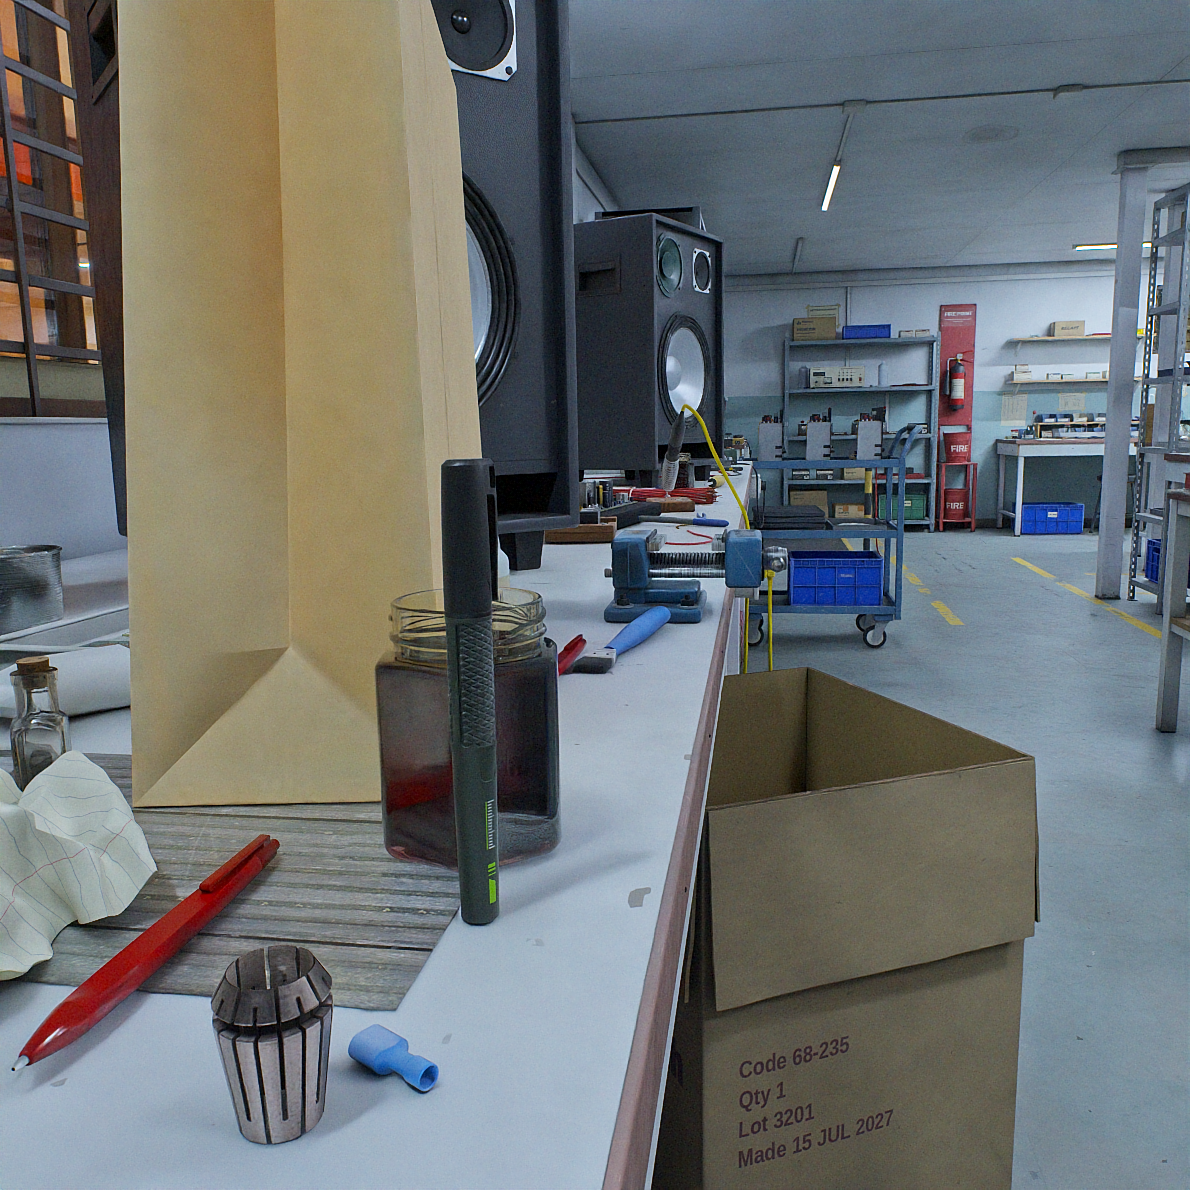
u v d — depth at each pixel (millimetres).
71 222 1313
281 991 217
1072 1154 1371
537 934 312
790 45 3620
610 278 2487
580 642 691
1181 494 3007
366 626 418
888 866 1043
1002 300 8882
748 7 3282
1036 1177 1330
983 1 3271
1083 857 2294
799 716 1532
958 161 5299
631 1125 227
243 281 404
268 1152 220
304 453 420
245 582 413
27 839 314
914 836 1050
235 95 397
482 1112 232
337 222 404
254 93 404
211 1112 234
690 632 761
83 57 1002
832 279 9082
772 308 9205
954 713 3435
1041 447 8335
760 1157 1055
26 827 314
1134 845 2353
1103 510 5479
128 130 377
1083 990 1763
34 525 1230
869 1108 1094
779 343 9245
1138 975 1806
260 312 411
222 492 405
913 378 9106
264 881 351
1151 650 4297
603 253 2455
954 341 8989
